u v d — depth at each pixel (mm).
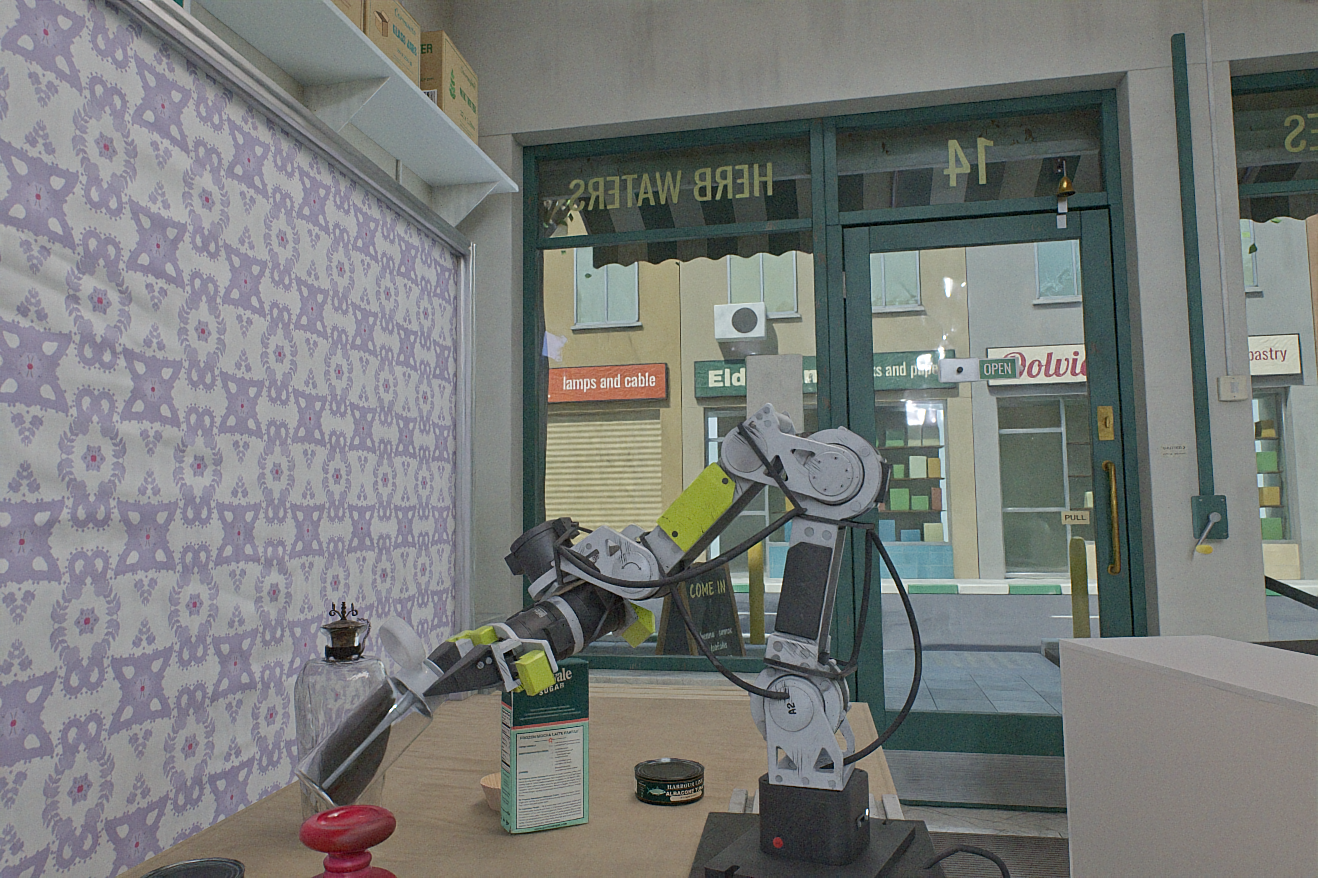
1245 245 13271
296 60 2484
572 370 15161
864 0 3357
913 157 3600
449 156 3162
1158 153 3104
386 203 1470
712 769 1206
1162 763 1882
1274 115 3362
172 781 949
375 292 1433
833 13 3377
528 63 3615
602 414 15189
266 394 1134
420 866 885
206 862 820
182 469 977
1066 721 2251
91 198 861
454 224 3426
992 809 3188
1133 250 3136
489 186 3409
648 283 15097
